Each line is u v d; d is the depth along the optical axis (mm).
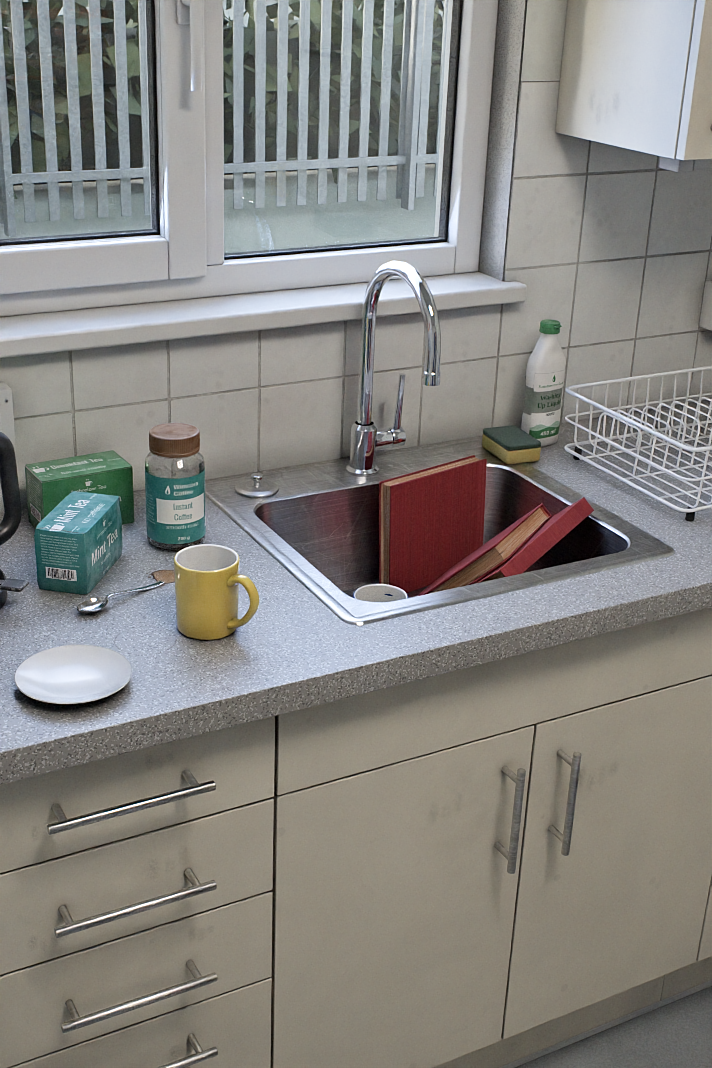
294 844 1696
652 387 2484
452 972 1941
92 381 1952
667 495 2052
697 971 2362
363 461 2126
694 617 1897
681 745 1993
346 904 1782
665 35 1909
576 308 2328
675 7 1882
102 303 1993
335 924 1787
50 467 1893
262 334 2056
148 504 1841
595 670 1840
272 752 1621
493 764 1815
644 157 2274
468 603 1742
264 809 1650
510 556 1923
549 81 2129
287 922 1743
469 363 2264
